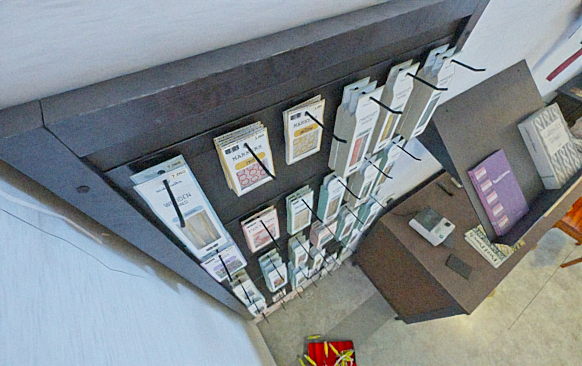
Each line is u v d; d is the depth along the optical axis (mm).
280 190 548
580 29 1226
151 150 290
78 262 260
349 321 2091
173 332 397
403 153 994
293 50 286
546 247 2527
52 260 226
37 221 233
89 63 223
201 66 255
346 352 1946
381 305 2169
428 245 1420
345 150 474
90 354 211
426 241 1434
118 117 228
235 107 315
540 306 2204
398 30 367
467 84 846
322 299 2183
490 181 844
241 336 1021
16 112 207
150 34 234
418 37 436
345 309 2142
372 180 697
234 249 508
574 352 2012
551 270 2392
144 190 282
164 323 383
